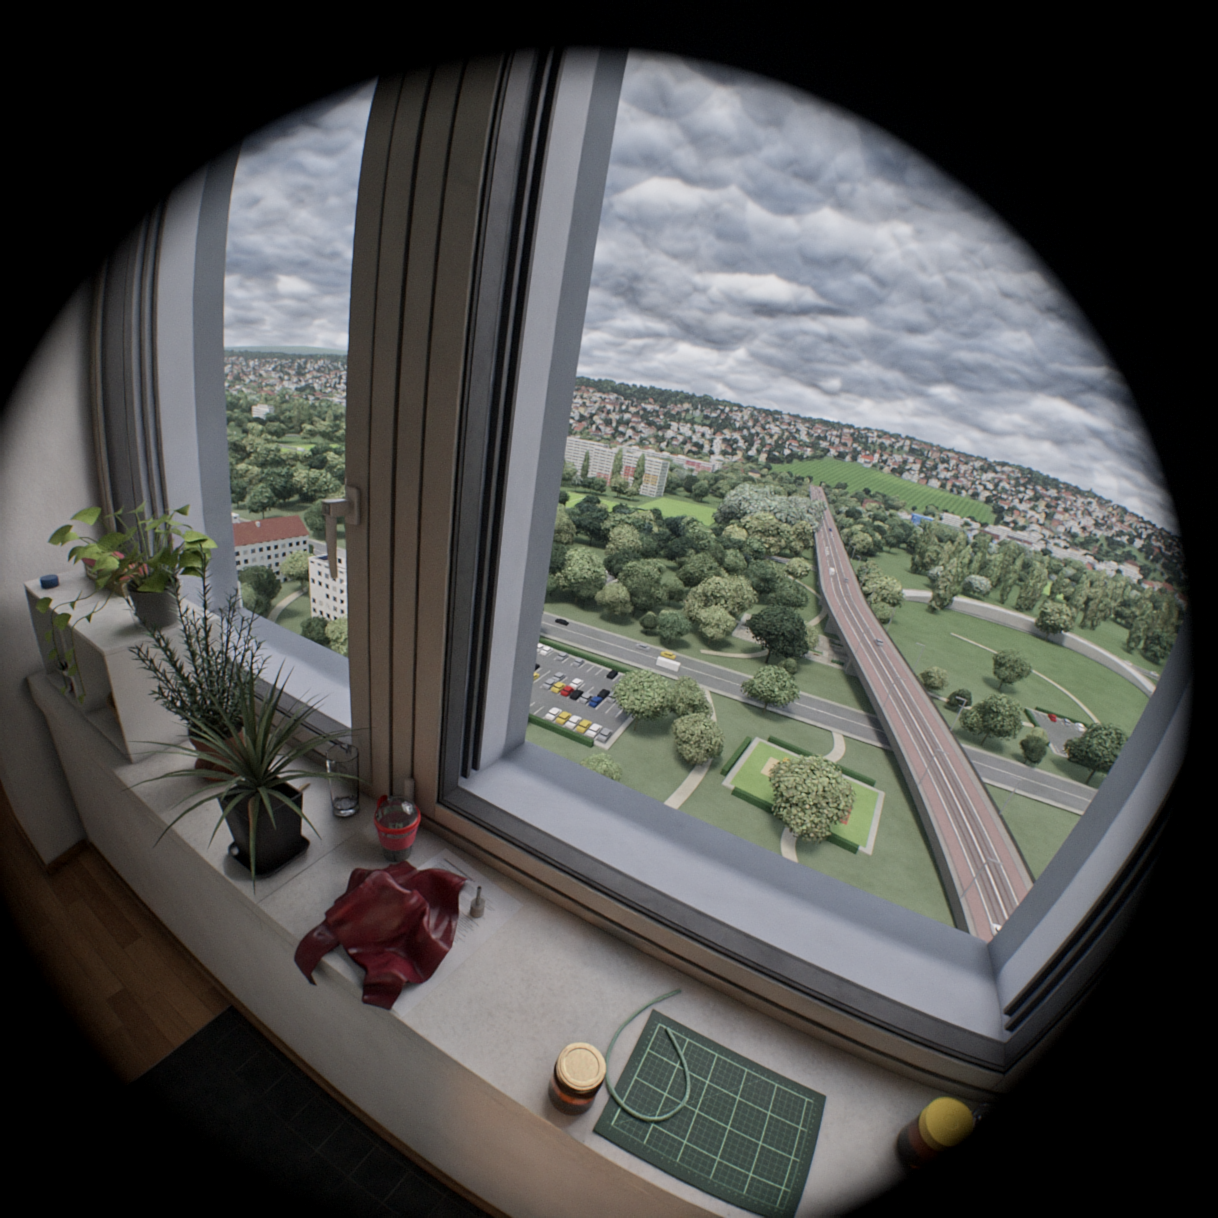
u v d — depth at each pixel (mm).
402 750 1091
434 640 946
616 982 886
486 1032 776
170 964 1375
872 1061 789
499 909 987
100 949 1347
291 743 1303
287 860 997
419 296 738
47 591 1215
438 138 640
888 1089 747
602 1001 851
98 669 1250
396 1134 1083
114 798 1253
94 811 1443
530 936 945
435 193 672
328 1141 1076
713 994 887
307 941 850
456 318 724
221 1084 1128
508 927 955
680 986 894
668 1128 679
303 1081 1189
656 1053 779
